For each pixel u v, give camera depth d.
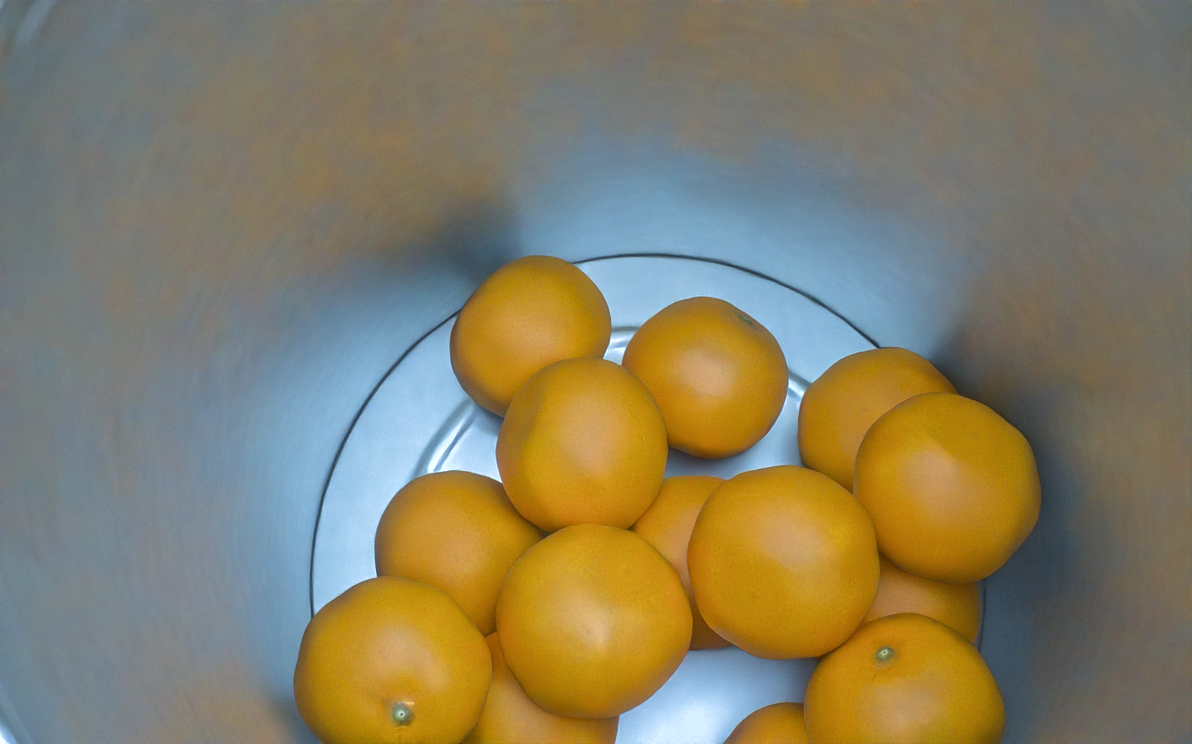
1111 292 0.333
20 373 0.230
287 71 0.308
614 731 0.420
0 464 0.215
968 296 0.414
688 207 0.471
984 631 0.462
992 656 0.443
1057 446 0.391
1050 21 0.295
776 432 0.488
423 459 0.486
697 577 0.388
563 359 0.443
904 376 0.437
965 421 0.390
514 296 0.444
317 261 0.386
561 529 0.402
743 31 0.362
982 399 0.442
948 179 0.378
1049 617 0.390
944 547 0.380
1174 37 0.264
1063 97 0.310
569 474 0.402
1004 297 0.393
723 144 0.424
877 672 0.370
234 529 0.373
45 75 0.227
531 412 0.416
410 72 0.348
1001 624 0.441
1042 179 0.339
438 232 0.439
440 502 0.425
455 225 0.442
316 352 0.422
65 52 0.230
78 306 0.258
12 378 0.227
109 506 0.269
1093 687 0.327
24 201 0.230
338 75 0.326
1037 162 0.337
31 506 0.224
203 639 0.313
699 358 0.437
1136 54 0.278
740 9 0.352
